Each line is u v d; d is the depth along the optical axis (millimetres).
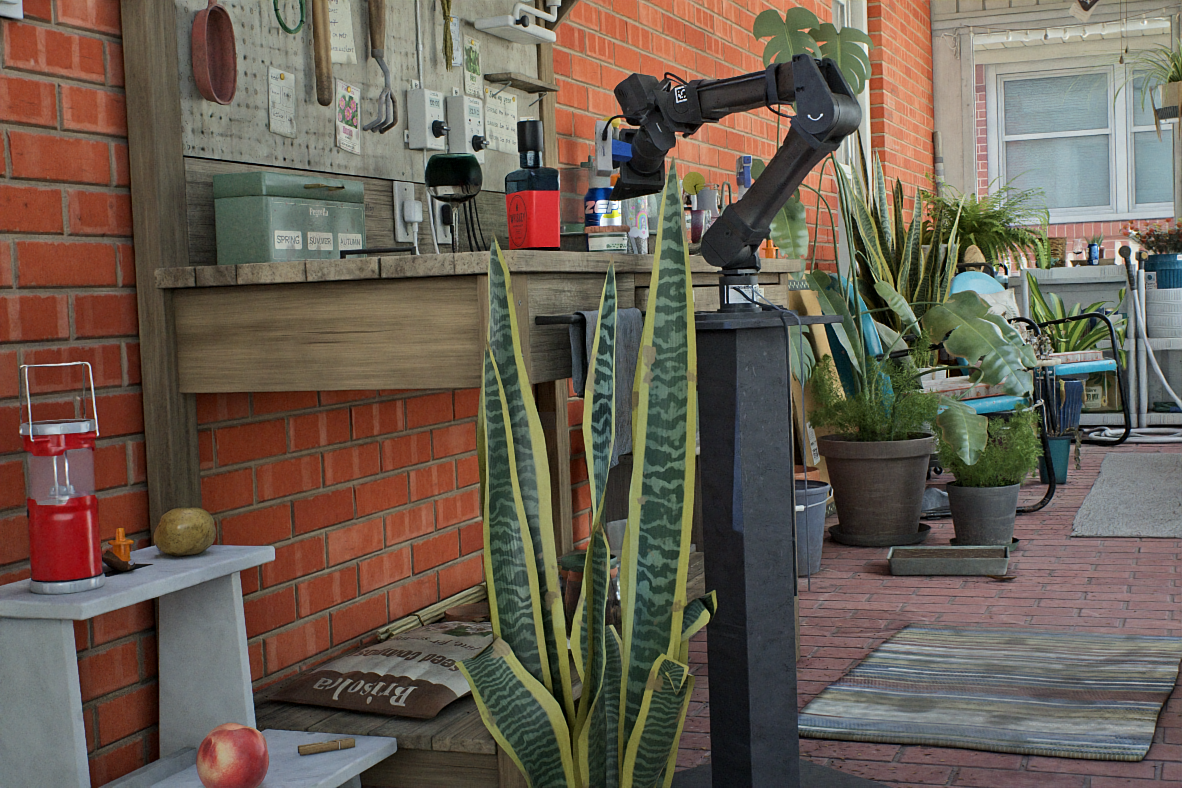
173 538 2051
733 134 5230
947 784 2615
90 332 2179
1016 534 5142
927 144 9022
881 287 5453
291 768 1973
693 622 1748
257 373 2233
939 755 2769
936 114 9253
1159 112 8559
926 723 2948
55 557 1831
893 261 6632
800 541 4527
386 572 2957
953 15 9147
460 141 3131
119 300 2239
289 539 2651
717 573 2497
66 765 1816
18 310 2046
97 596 1809
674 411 1680
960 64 9186
